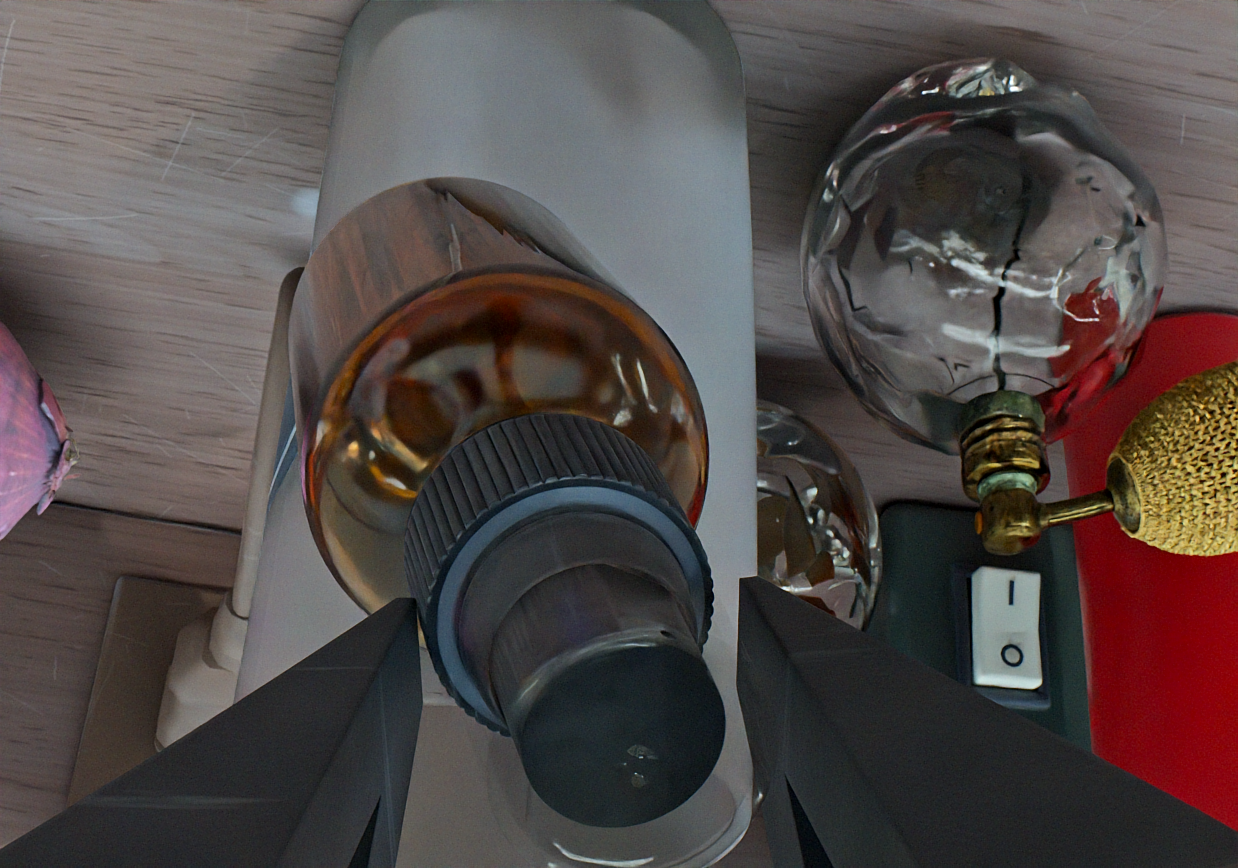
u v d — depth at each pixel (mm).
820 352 378
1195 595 301
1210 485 254
